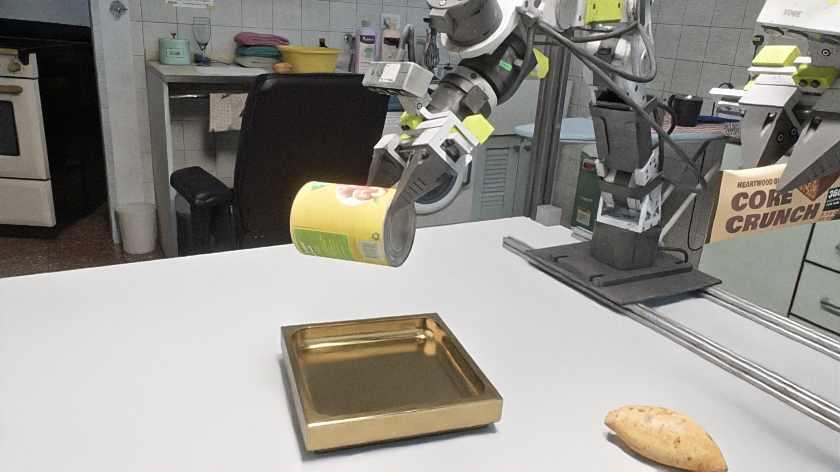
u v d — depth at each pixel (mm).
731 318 977
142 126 3066
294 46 3049
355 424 606
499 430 673
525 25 682
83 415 652
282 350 755
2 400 667
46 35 3404
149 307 883
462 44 614
